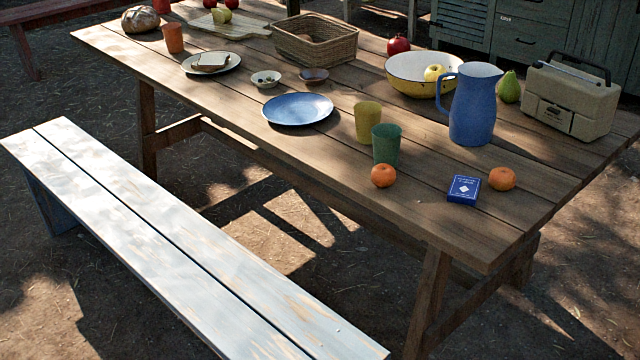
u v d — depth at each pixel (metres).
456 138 1.496
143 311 2.072
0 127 3.346
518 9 3.388
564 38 3.254
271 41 2.212
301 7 4.983
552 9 3.233
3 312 2.102
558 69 1.476
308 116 1.671
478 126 1.447
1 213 2.625
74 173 2.043
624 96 3.296
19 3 5.510
